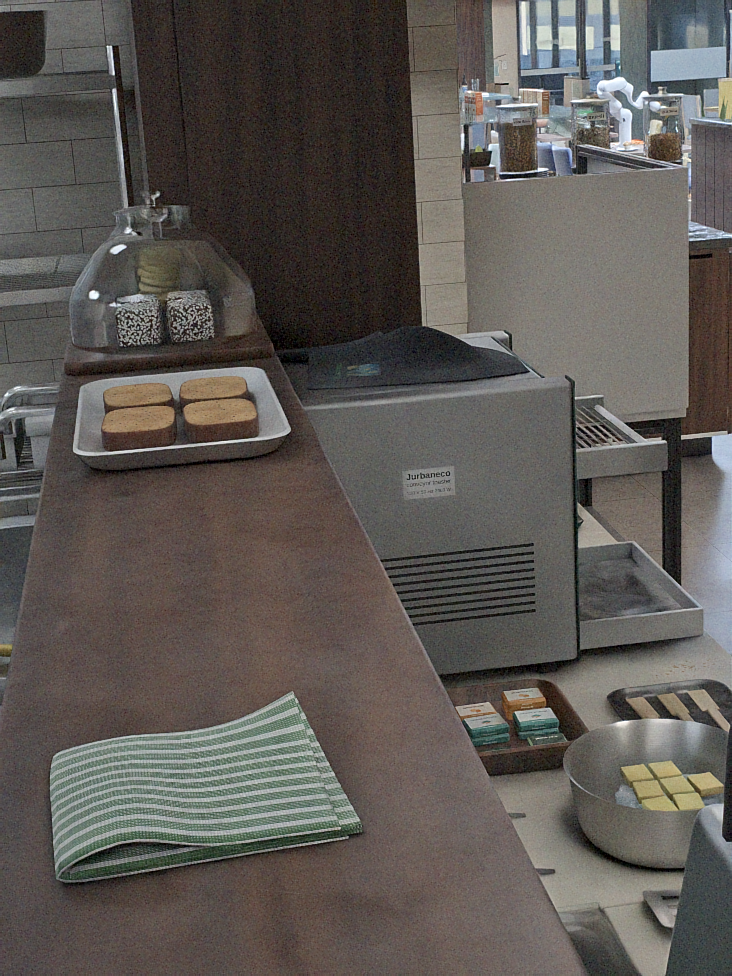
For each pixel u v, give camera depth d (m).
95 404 1.601
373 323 2.405
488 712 1.973
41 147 3.445
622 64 19.136
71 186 3.478
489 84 20.741
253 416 1.441
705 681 2.044
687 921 0.806
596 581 2.370
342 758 0.808
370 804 0.758
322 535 1.168
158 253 2.159
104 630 1.005
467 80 20.681
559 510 2.055
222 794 0.762
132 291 3.028
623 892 1.589
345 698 0.881
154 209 2.305
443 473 2.014
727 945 0.756
